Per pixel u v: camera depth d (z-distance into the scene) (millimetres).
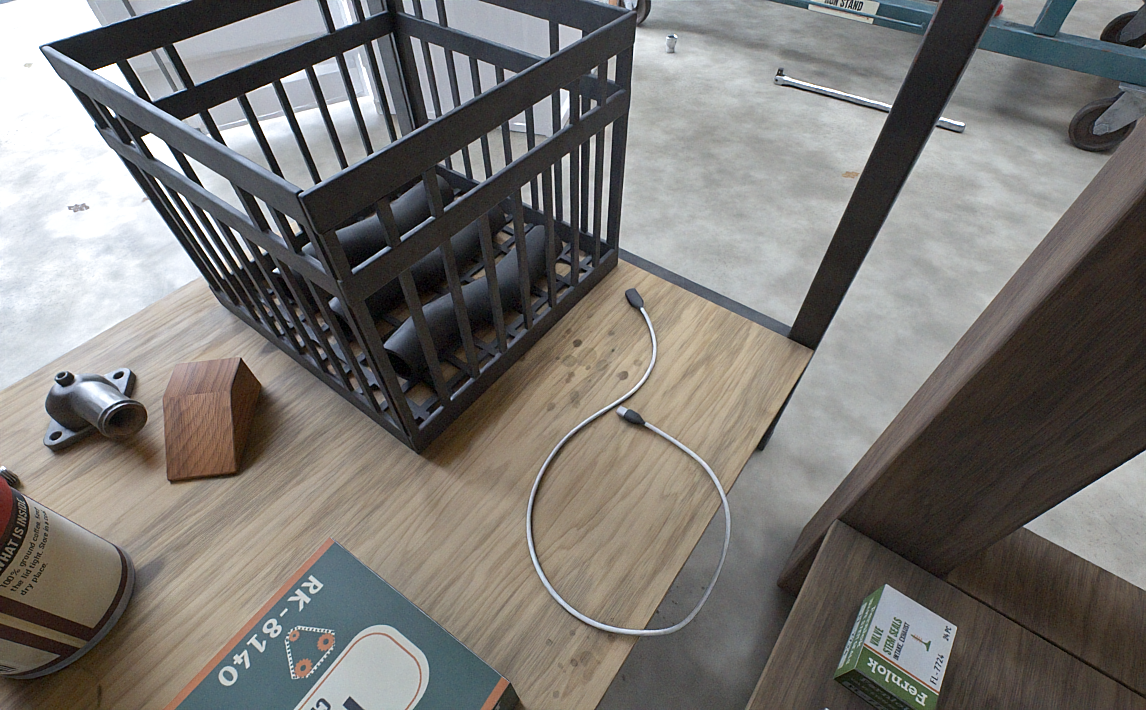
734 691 576
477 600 426
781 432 776
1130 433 292
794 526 689
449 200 715
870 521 466
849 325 906
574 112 453
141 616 420
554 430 524
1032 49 1185
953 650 421
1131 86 1123
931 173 1189
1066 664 415
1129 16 1492
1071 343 281
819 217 1091
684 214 1098
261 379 563
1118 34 1525
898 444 409
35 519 361
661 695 574
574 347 590
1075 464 322
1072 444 315
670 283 653
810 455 753
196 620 418
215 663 336
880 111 1363
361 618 352
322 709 321
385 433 522
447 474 495
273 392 553
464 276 653
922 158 1227
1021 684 407
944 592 448
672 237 1052
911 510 428
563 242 702
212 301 635
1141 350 264
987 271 989
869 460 493
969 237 1050
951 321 911
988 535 397
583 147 582
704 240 1046
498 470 497
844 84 1456
